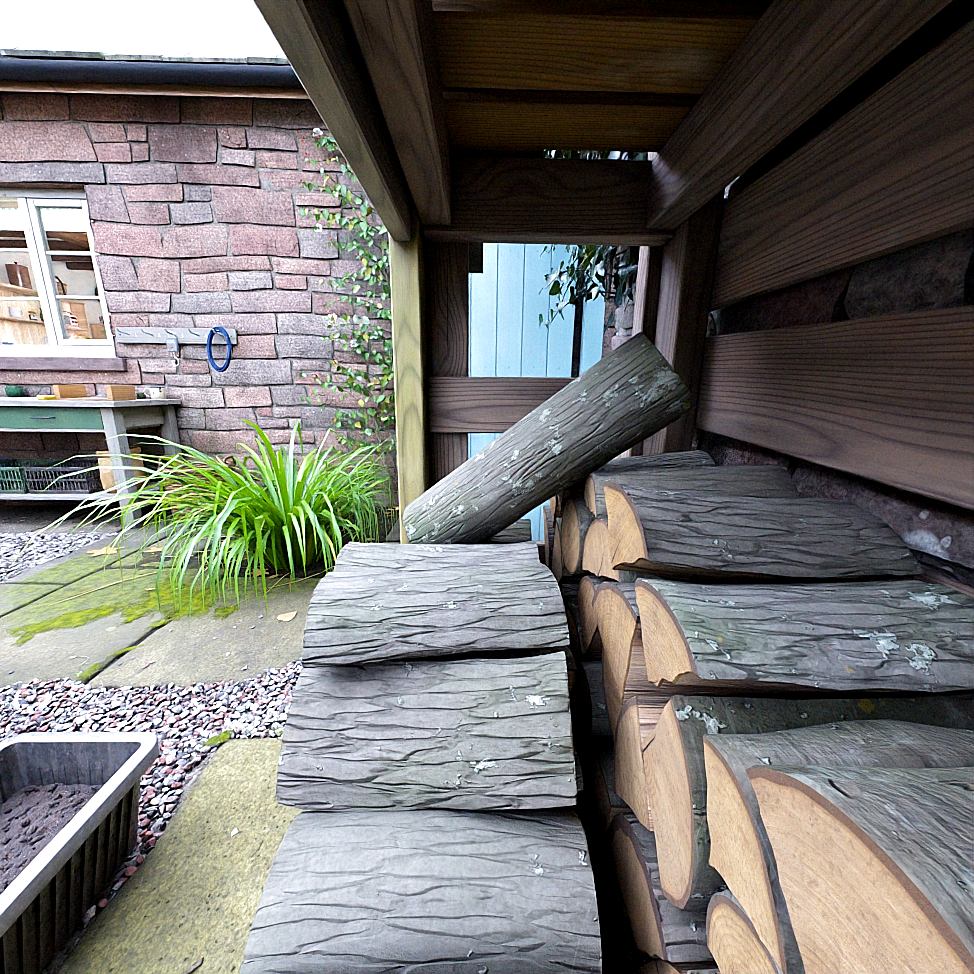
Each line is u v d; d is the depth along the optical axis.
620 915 0.349
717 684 0.249
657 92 0.465
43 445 2.968
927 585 0.292
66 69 2.250
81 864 0.672
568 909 0.253
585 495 0.522
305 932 0.240
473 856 0.269
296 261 2.712
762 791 0.173
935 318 0.311
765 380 0.495
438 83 0.418
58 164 2.555
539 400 0.703
